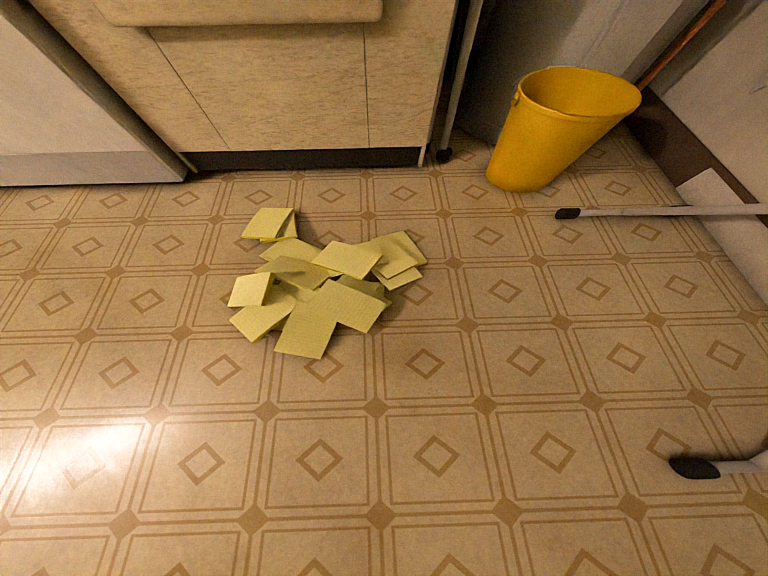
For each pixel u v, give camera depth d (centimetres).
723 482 43.1
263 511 41.7
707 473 40.6
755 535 40.1
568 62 60.6
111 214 70.3
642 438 46.0
